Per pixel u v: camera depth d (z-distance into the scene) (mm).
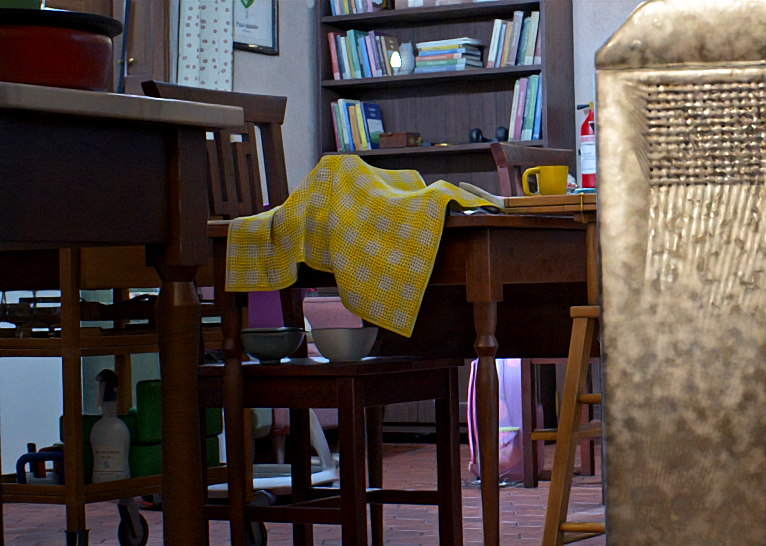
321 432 6341
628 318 2658
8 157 2453
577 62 8720
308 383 4262
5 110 2426
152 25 8017
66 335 4332
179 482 2723
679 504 2644
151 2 8029
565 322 4664
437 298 4795
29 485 4364
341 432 4220
